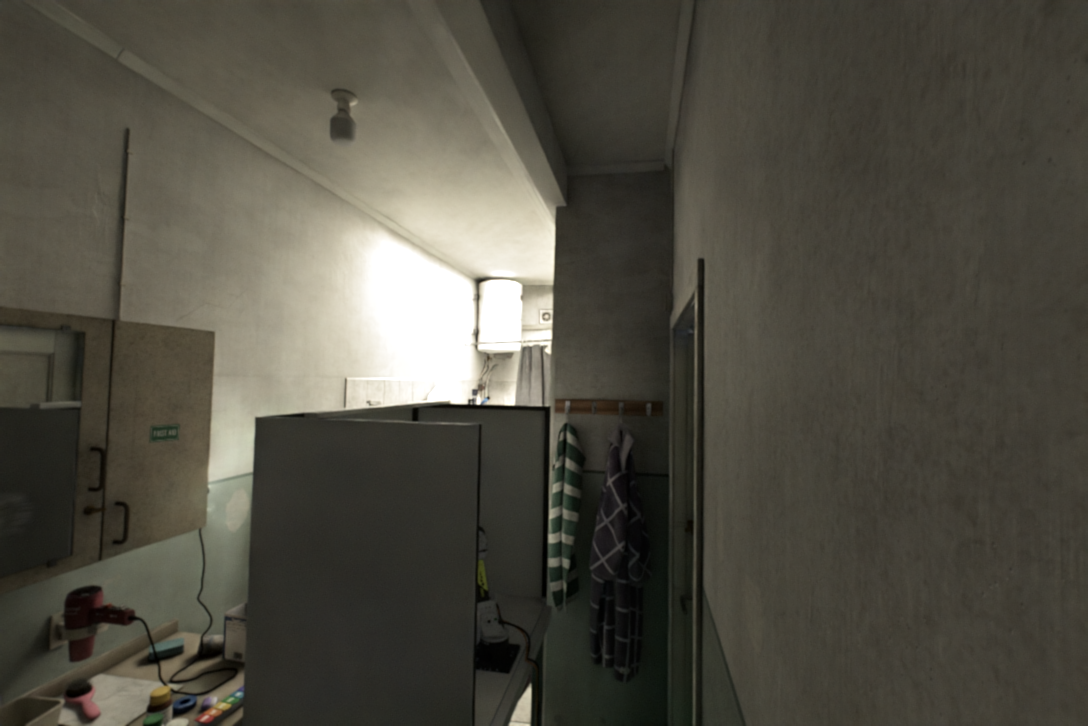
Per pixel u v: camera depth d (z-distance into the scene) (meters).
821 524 0.367
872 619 0.286
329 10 1.397
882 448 0.276
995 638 0.187
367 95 1.817
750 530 0.600
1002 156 0.186
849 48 0.325
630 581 2.180
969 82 0.205
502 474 2.089
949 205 0.218
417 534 1.188
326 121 2.007
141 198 1.663
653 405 2.274
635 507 2.147
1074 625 0.153
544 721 2.315
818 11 0.383
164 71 1.693
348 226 2.838
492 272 4.809
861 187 0.305
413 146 2.212
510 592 2.060
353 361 2.900
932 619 0.227
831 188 0.354
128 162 1.611
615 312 2.341
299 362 2.441
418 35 1.493
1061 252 0.159
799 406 0.420
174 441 1.384
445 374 4.271
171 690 1.406
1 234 1.300
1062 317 0.159
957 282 0.212
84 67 1.490
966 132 0.207
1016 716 0.176
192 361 1.437
